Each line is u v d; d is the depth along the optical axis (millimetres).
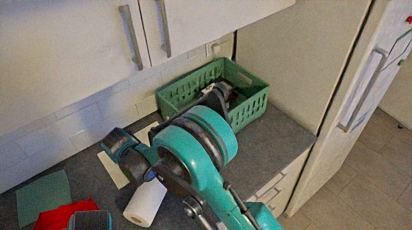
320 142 1244
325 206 1939
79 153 1157
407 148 2289
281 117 1298
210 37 794
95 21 551
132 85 1150
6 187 1029
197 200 312
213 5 732
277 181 1138
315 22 975
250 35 1278
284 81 1242
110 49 608
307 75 1119
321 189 2031
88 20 541
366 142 2334
